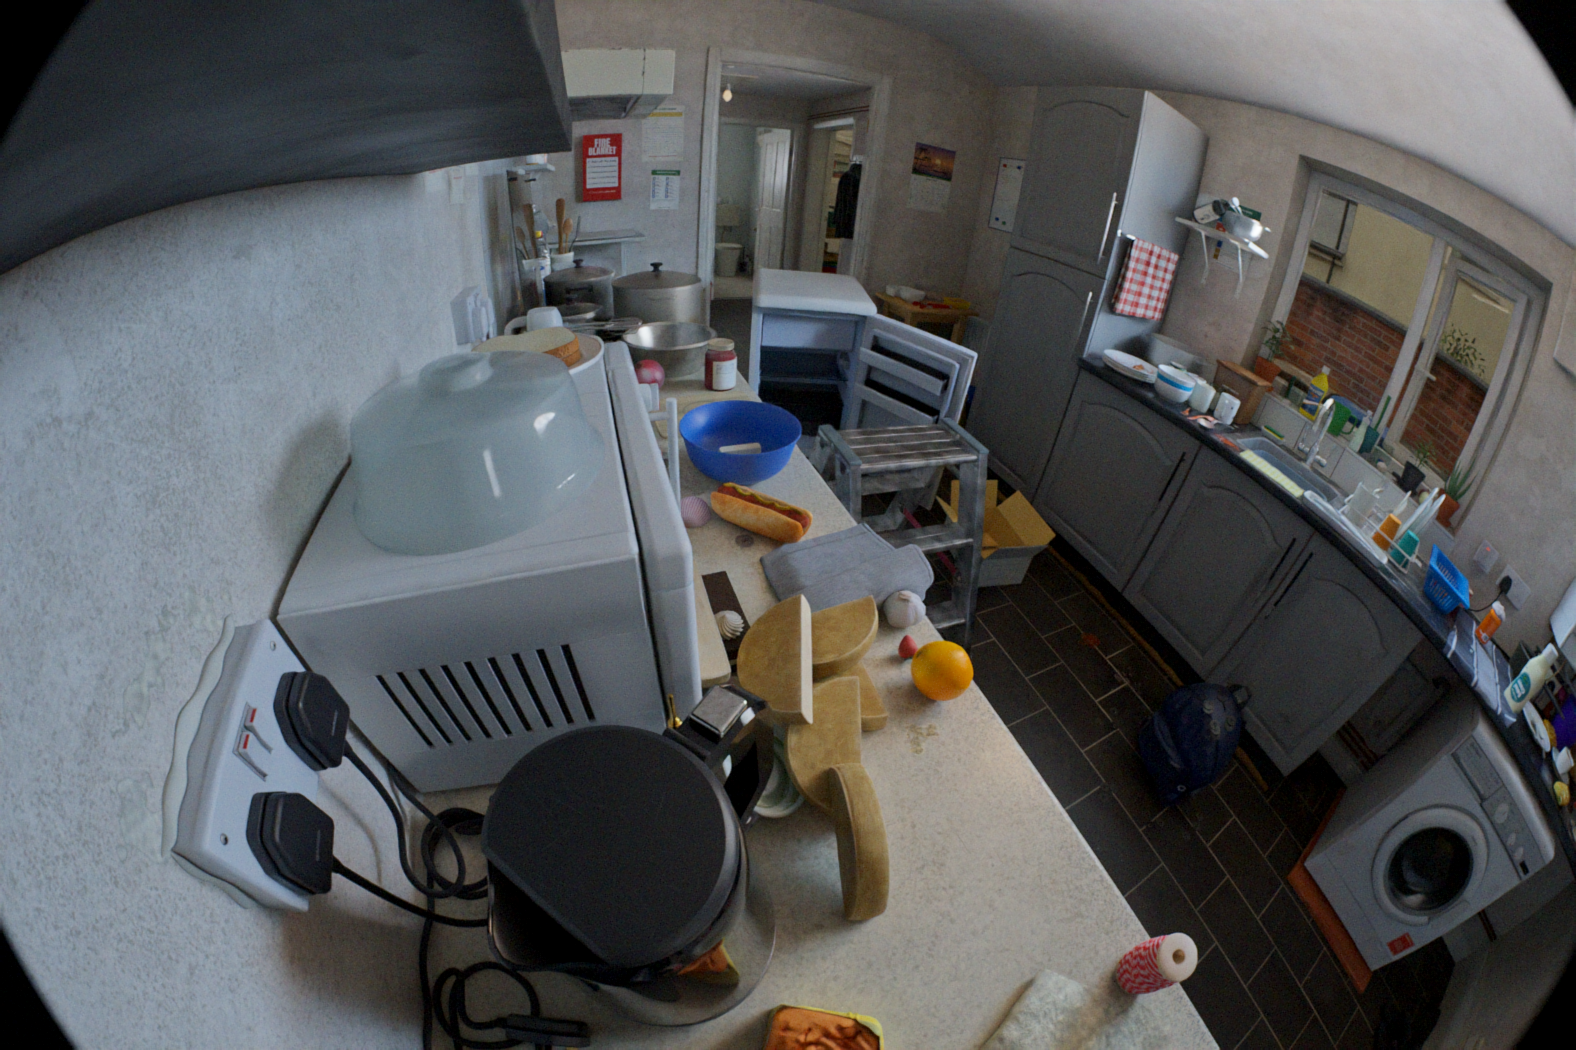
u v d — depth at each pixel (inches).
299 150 5.36
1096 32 52.33
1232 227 51.90
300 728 7.40
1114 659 69.96
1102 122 55.13
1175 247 65.80
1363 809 33.80
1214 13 30.39
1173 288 71.43
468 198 32.50
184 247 4.89
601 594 12.39
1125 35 48.60
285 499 10.39
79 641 2.57
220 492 7.36
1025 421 89.11
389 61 3.04
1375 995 18.53
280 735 7.13
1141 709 62.24
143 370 4.39
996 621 75.21
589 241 79.98
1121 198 57.80
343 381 14.37
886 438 54.10
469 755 14.27
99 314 2.78
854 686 19.03
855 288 91.62
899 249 113.21
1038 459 87.78
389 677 11.23
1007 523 85.80
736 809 13.75
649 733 9.13
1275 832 44.09
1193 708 47.48
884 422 95.42
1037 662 69.06
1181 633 62.82
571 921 6.13
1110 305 68.86
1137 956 11.00
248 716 6.12
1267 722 48.69
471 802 15.36
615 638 13.48
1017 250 80.50
